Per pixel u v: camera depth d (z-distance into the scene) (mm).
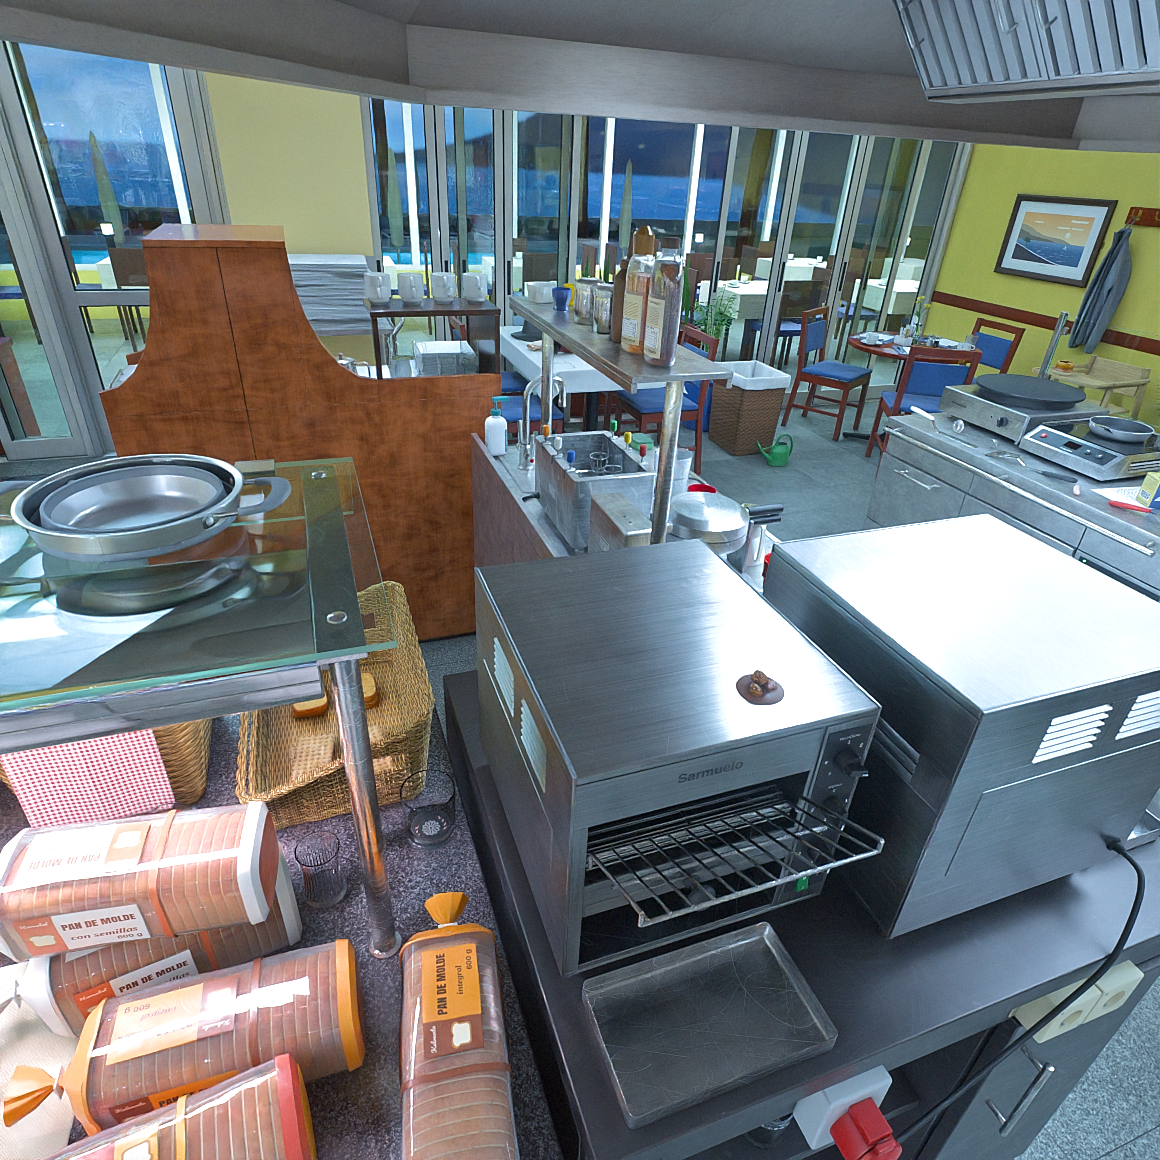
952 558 1006
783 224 5458
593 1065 801
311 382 2369
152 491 860
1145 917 994
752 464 5038
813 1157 1413
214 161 4114
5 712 618
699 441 4701
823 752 794
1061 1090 1296
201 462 869
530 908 965
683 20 1990
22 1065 766
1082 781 864
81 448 4602
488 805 1114
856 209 5600
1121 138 2629
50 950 789
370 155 4360
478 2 1830
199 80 3922
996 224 5570
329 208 3997
